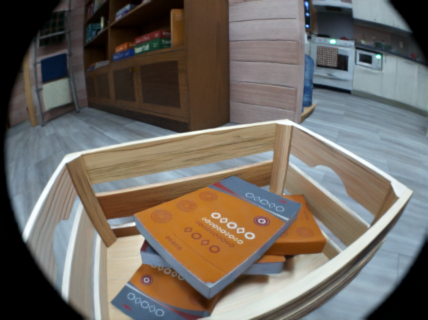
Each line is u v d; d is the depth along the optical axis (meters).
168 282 0.266
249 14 0.873
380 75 2.257
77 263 0.191
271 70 0.941
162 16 1.203
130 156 0.319
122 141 0.974
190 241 0.209
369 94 2.563
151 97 1.070
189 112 0.924
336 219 0.301
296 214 0.292
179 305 0.226
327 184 0.608
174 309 0.218
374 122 1.314
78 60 1.843
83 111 1.840
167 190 0.373
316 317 0.223
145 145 0.322
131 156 0.319
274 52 0.892
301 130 0.369
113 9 1.103
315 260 0.320
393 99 2.241
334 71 2.701
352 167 0.262
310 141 0.350
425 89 1.750
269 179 0.462
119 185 0.615
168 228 0.225
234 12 0.914
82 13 1.585
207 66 0.926
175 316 0.206
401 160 0.719
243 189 0.341
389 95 2.269
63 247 0.333
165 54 0.887
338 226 0.296
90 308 0.157
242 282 0.294
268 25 0.845
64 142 0.994
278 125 0.399
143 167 0.336
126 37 1.318
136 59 1.049
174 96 0.947
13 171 0.621
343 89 2.791
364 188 0.241
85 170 0.290
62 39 1.454
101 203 0.328
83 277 0.189
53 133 1.190
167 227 0.227
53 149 0.896
